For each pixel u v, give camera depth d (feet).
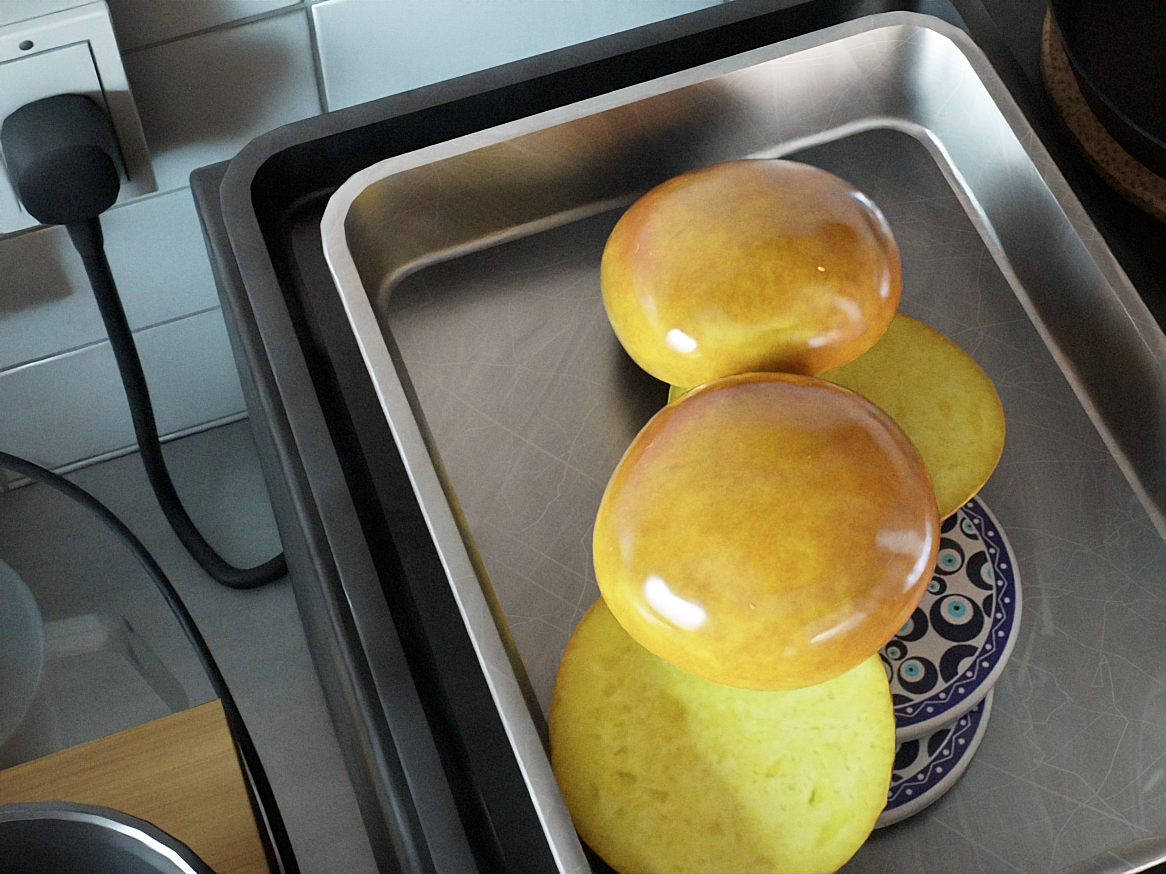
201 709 2.907
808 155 2.526
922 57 2.479
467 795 2.070
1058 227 2.316
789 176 2.275
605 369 2.351
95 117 2.901
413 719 2.044
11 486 3.758
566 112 2.375
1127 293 2.239
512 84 2.501
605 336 2.376
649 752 2.011
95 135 2.880
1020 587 2.130
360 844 3.381
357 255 2.332
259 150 2.441
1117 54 2.607
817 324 2.158
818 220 2.209
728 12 2.568
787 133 2.519
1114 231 2.383
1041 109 2.484
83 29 2.830
